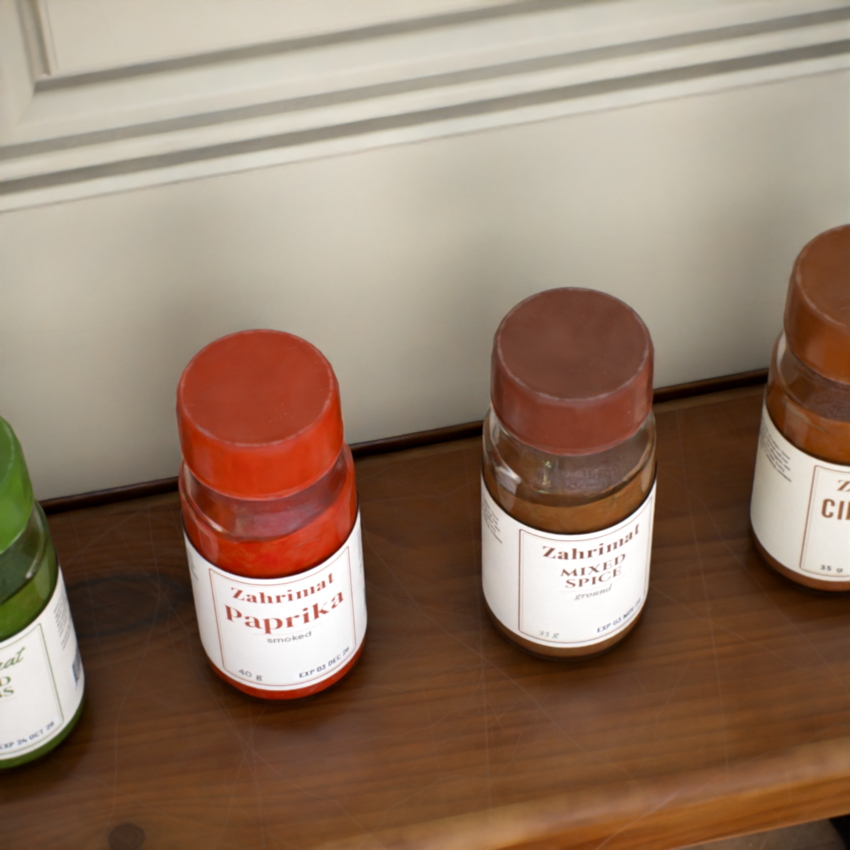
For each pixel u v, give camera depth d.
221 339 0.602
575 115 0.634
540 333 0.601
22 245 0.627
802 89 0.644
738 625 0.671
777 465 0.647
